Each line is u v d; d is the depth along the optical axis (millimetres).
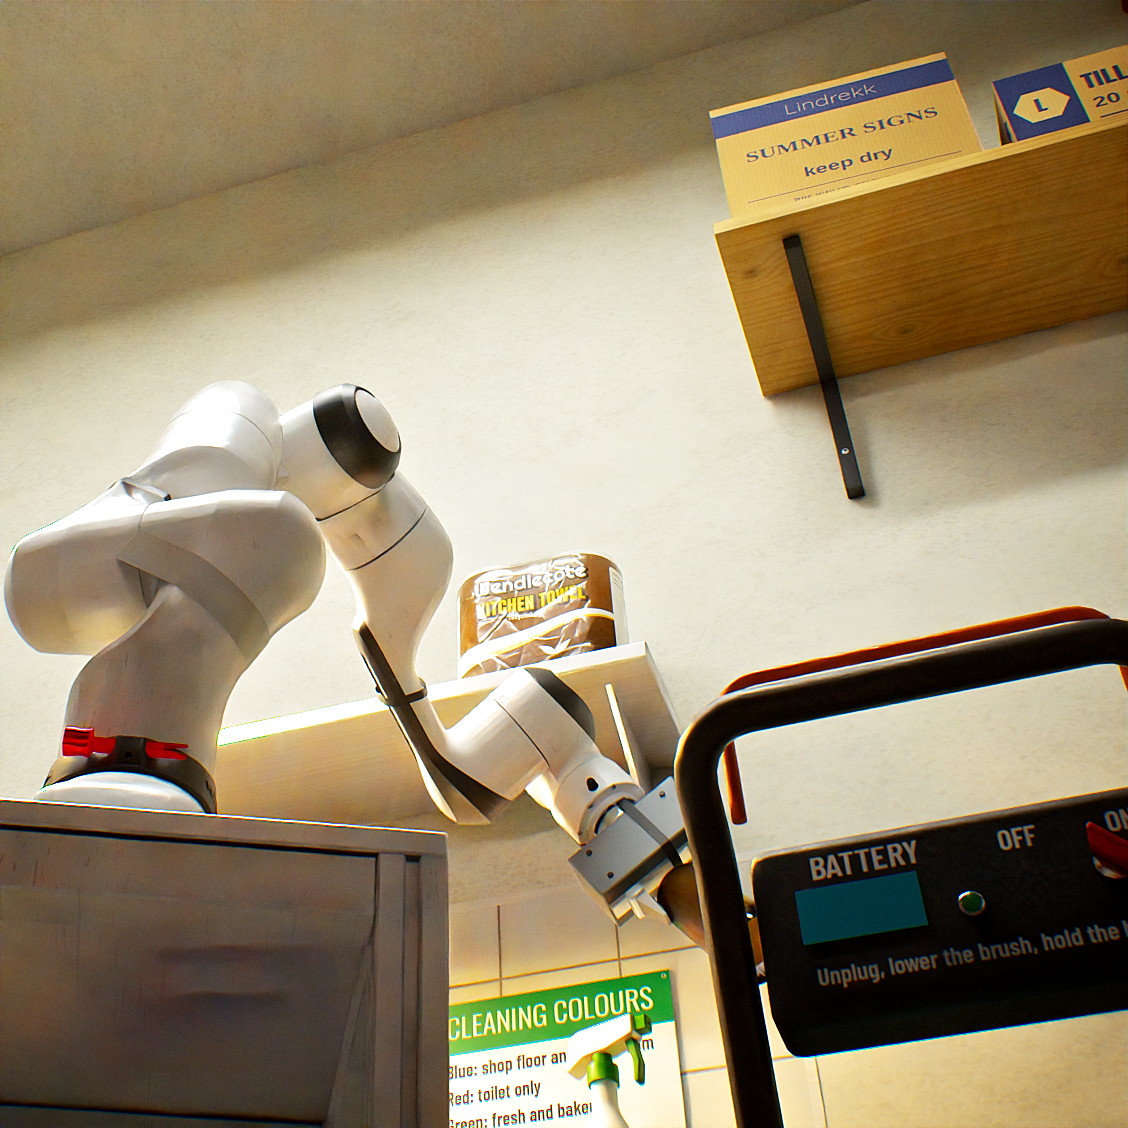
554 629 2216
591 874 1698
